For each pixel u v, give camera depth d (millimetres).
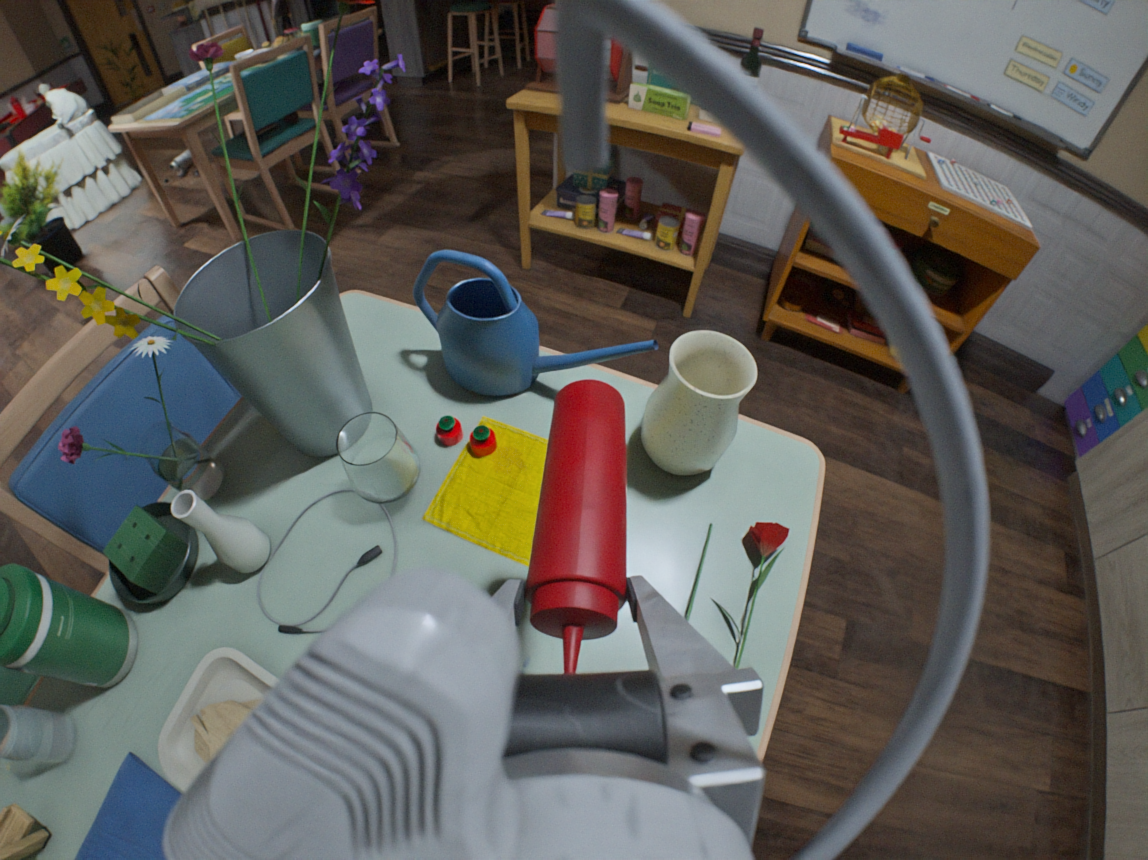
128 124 1646
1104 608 997
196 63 3466
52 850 277
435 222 2199
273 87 1647
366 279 1948
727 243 1939
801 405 1602
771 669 465
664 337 1769
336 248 2090
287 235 483
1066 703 943
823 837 68
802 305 1658
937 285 1371
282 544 534
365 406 610
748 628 477
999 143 1099
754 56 1213
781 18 1169
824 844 67
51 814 300
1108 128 859
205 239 2207
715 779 84
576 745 92
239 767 51
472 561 535
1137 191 919
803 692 1065
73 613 353
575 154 58
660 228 1635
